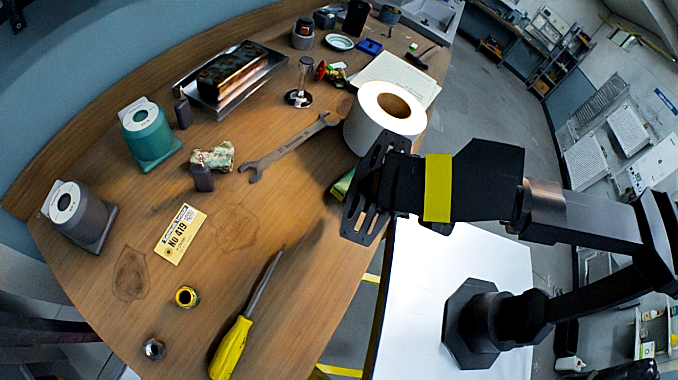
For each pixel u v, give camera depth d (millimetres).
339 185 440
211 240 359
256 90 536
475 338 365
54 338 233
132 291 283
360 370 872
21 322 160
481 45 4147
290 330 327
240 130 471
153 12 335
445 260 483
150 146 348
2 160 167
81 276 258
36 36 144
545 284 1616
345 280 386
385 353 365
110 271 282
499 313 363
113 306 260
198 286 321
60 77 229
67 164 314
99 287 264
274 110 519
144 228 333
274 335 318
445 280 461
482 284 468
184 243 341
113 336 239
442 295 443
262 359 296
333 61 672
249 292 339
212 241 359
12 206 201
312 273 378
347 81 637
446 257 488
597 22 2176
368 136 461
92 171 340
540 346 1310
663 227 80
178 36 438
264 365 292
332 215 436
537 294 307
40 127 231
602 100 2008
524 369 391
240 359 288
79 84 276
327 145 508
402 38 913
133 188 355
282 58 596
